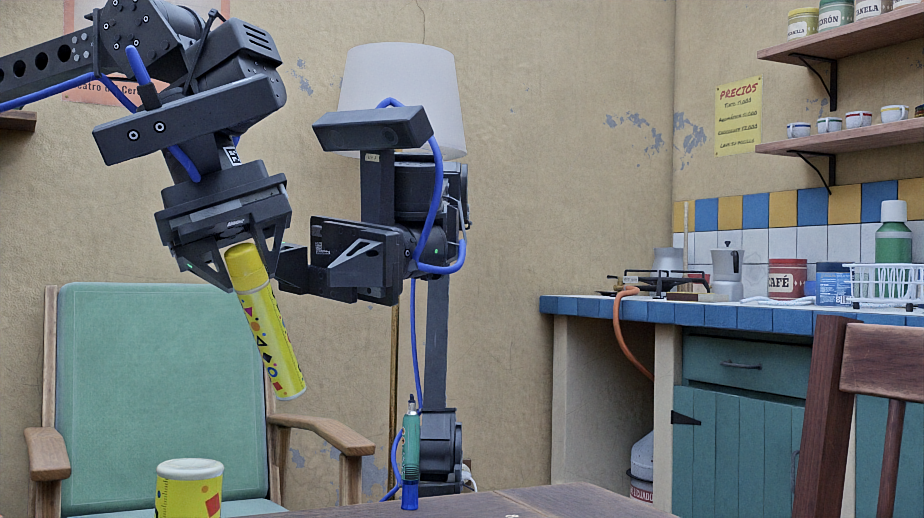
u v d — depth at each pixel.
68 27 2.424
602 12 3.202
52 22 2.408
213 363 2.397
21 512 2.367
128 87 2.489
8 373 2.355
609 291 3.138
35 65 0.809
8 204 2.358
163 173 2.530
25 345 2.373
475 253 2.968
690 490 2.439
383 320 2.821
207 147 0.688
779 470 2.164
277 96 0.738
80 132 2.436
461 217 0.923
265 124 2.659
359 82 2.481
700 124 3.207
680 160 3.297
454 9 2.940
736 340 2.321
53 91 0.784
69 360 2.262
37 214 2.388
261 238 0.724
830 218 2.681
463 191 1.329
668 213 3.328
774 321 2.115
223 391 2.388
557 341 3.049
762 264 2.917
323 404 2.732
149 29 0.738
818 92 2.744
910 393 0.873
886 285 2.366
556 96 3.113
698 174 3.209
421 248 0.837
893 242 2.360
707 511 2.379
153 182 2.518
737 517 2.283
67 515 2.166
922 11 2.212
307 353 2.711
